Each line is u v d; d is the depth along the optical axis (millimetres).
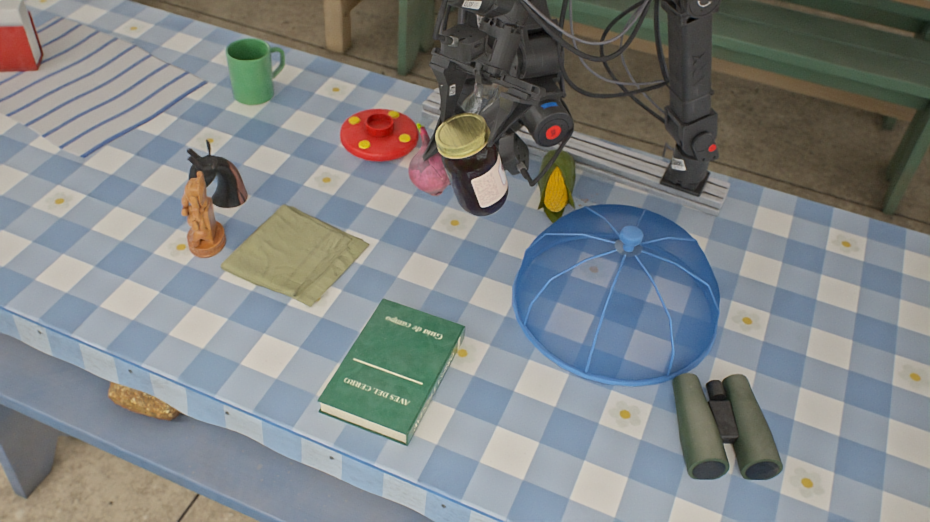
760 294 1343
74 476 1910
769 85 3161
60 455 1945
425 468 1098
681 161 1435
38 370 1563
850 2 2776
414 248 1381
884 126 2989
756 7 2652
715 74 3198
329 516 1385
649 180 1486
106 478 1910
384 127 1553
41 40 1763
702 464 1079
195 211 1282
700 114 1353
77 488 1889
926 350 1276
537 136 1260
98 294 1282
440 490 1077
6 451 1757
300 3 3433
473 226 1424
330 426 1136
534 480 1092
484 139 1158
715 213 1465
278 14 3364
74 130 1557
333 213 1432
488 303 1304
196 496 1892
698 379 1174
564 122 1259
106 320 1247
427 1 3071
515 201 1474
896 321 1315
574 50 1099
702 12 1195
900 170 2608
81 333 1228
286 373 1194
